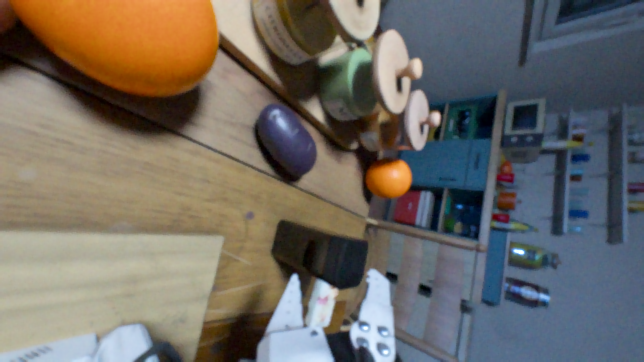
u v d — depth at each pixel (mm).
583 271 1662
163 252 154
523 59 1663
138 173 150
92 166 133
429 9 1511
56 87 120
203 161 181
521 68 1737
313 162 231
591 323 1562
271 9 165
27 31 111
